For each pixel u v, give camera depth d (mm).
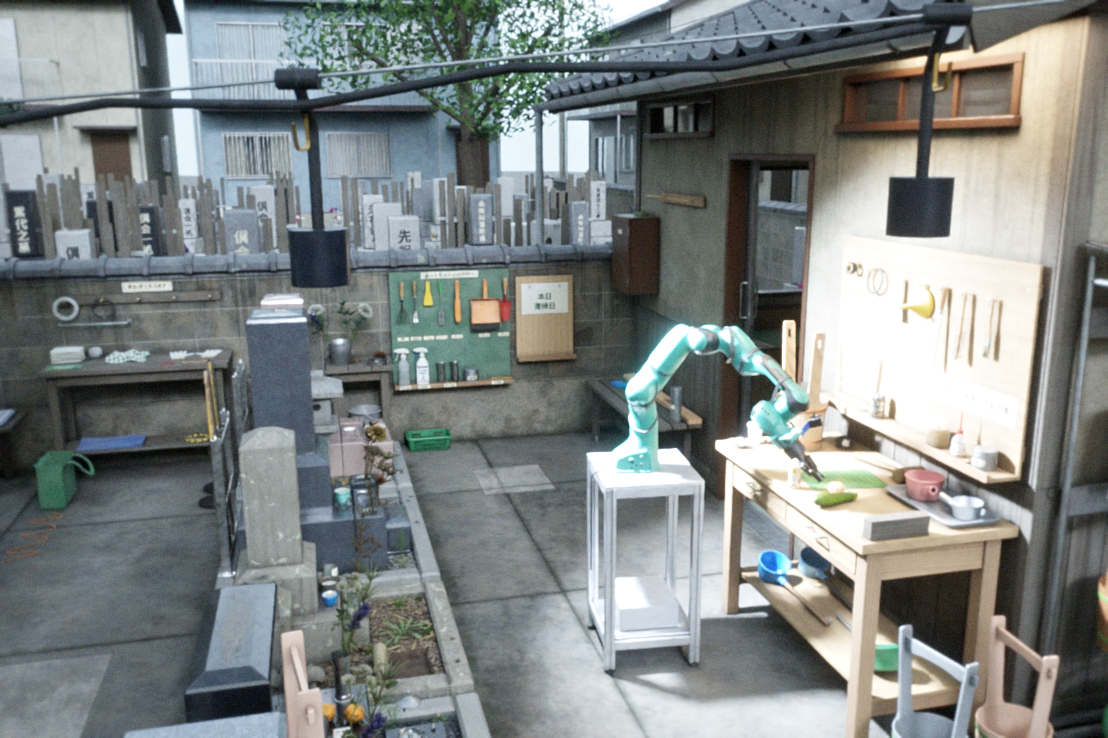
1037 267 3110
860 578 3267
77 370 5942
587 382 7038
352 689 3250
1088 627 3422
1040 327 3154
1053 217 3070
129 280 6314
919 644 3145
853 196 4212
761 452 4135
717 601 4540
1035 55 3116
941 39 616
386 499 5509
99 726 3579
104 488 6111
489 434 7135
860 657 3303
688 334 3739
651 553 5083
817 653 4068
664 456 4087
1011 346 3249
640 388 3759
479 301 6832
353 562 4537
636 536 5307
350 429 6098
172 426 6576
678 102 6092
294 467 3700
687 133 5915
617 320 7194
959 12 602
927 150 647
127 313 6362
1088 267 3091
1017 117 3186
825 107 4395
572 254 6927
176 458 6629
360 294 6699
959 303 3499
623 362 7279
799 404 3503
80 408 6408
